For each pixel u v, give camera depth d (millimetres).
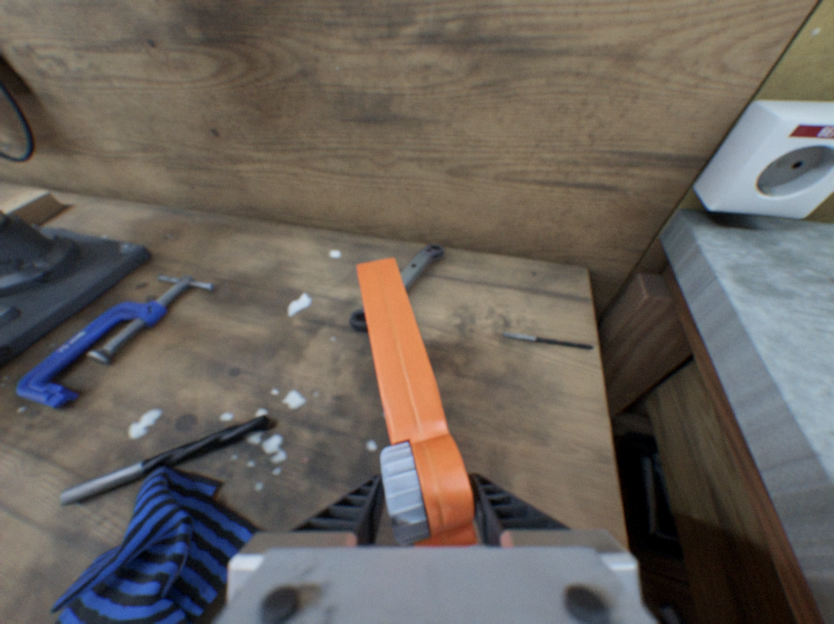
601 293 399
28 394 269
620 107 254
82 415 270
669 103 244
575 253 367
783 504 156
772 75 217
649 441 549
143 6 303
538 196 329
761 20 201
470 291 355
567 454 232
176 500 214
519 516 96
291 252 420
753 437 178
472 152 315
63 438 256
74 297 350
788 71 214
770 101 225
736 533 279
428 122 306
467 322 323
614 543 71
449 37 253
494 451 235
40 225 499
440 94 285
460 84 275
